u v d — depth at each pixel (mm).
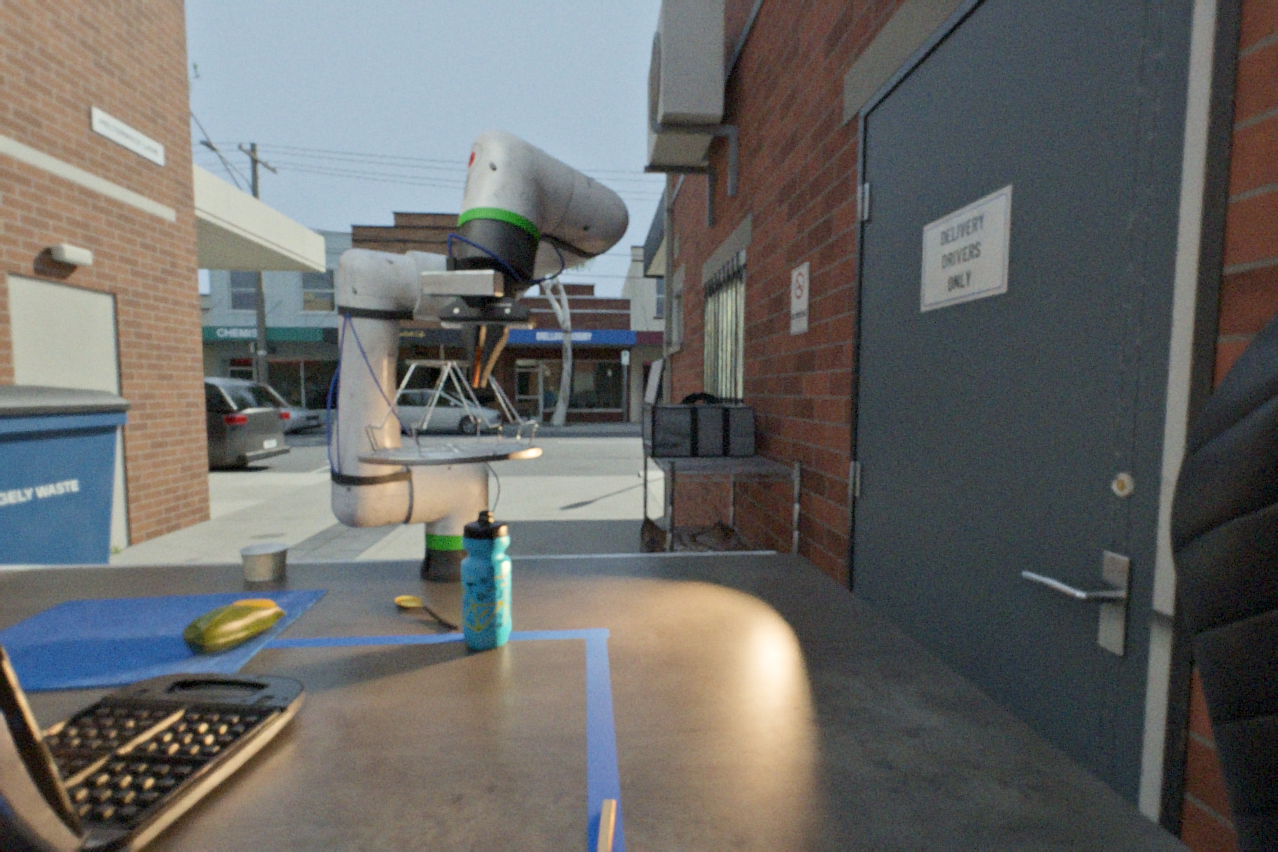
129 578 1248
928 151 1415
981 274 1222
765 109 2707
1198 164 784
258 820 548
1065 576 1010
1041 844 523
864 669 850
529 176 757
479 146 757
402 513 1170
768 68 2660
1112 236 918
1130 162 887
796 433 2311
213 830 536
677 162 3728
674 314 5715
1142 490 869
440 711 736
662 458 2600
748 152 2997
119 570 1303
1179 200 814
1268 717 554
